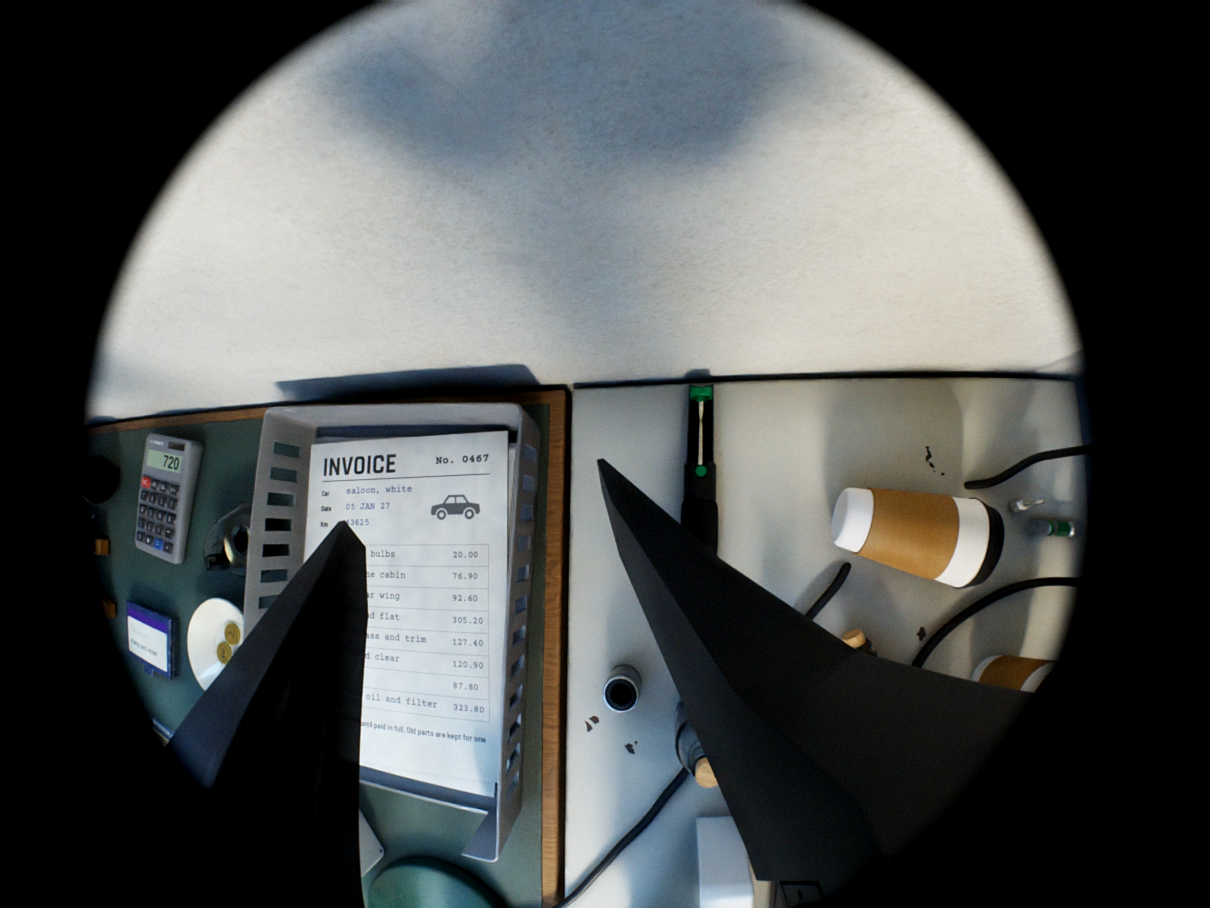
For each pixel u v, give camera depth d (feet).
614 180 0.530
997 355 0.993
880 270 0.691
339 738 0.250
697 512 1.100
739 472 1.185
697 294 0.807
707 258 0.693
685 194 0.551
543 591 1.241
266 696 0.201
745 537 1.160
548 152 0.486
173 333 0.920
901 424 1.121
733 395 1.215
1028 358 0.986
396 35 0.330
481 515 1.250
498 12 0.318
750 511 1.167
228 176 0.476
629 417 1.262
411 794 1.193
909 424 1.117
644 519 0.255
